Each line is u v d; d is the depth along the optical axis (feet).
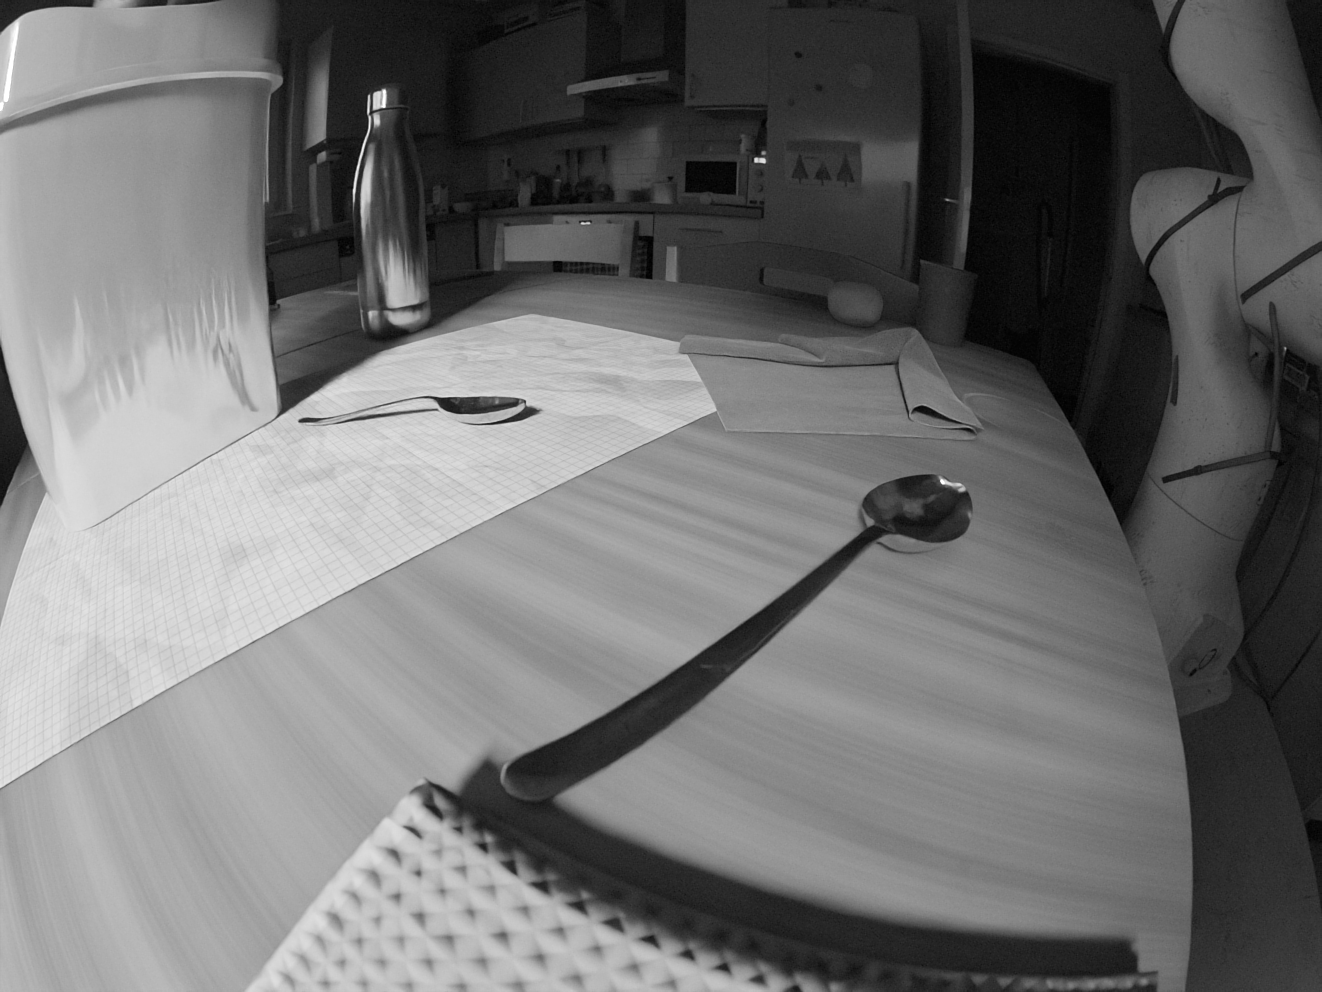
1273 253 0.290
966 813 0.272
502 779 0.306
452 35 7.574
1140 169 3.703
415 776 0.309
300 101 5.885
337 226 6.451
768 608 0.423
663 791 0.315
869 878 0.244
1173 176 0.506
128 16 0.196
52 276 0.331
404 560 0.518
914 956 0.187
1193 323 0.574
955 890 0.221
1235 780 0.443
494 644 0.429
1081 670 0.368
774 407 0.915
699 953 0.178
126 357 0.513
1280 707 1.413
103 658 0.321
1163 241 0.599
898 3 4.530
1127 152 3.693
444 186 8.254
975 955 0.173
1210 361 0.549
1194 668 0.649
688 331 1.433
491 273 2.718
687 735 0.356
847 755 0.332
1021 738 0.318
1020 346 9.014
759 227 6.257
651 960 0.175
